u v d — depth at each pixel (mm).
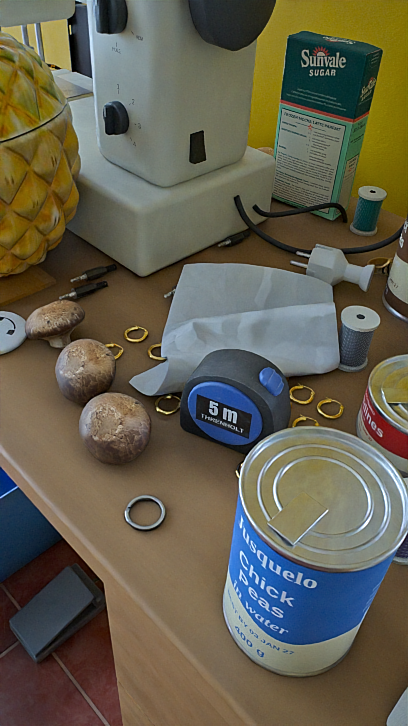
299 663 288
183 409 404
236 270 529
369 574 237
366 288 543
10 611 1080
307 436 282
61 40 1083
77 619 1055
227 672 299
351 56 563
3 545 1052
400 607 329
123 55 490
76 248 600
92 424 382
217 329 469
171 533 357
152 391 440
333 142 618
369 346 469
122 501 373
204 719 388
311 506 250
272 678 297
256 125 844
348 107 591
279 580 246
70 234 621
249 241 627
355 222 647
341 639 278
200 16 441
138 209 517
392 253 622
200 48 481
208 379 375
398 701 288
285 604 255
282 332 467
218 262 593
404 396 399
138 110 507
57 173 482
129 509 366
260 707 287
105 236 571
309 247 623
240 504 255
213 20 440
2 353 472
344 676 300
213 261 594
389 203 746
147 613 321
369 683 298
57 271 567
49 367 464
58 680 995
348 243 634
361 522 247
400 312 530
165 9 445
